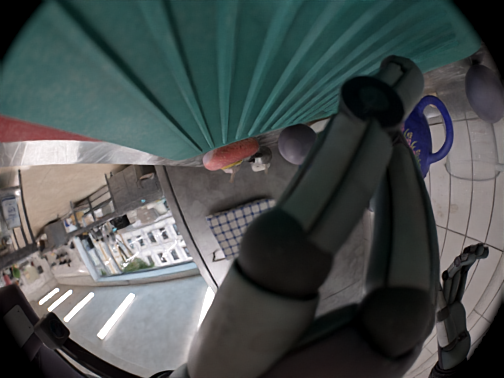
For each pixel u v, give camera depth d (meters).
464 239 0.121
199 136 0.089
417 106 0.095
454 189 0.164
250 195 0.663
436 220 0.239
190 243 0.680
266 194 0.665
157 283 3.096
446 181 0.191
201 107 0.052
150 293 2.694
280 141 0.205
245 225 0.603
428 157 0.104
